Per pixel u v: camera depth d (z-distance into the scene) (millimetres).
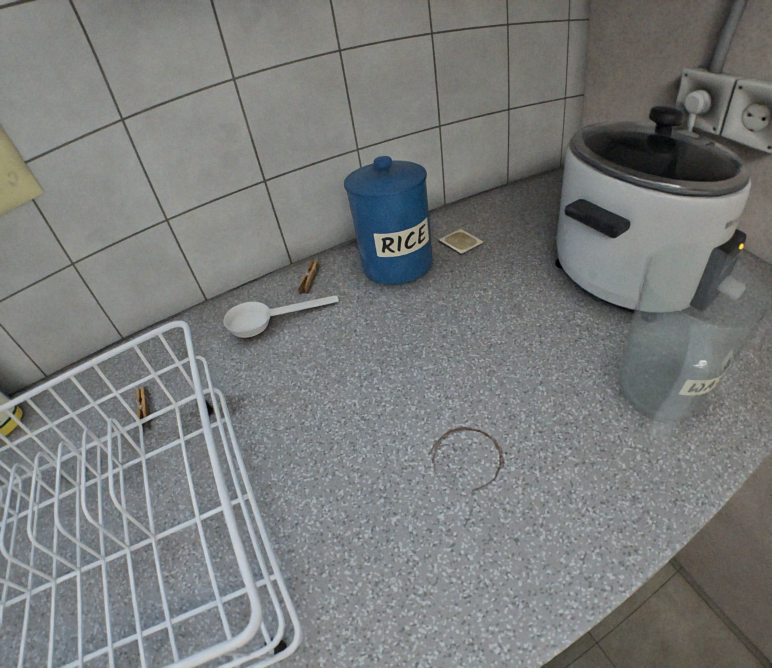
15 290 476
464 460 396
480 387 455
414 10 511
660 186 373
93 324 567
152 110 446
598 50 652
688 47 507
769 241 528
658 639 878
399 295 586
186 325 402
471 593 308
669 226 390
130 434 470
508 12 566
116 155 455
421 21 525
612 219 412
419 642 286
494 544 334
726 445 353
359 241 582
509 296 554
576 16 617
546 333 498
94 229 493
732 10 420
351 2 471
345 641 292
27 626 291
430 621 297
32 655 291
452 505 365
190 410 486
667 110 395
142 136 458
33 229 449
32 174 413
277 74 492
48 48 350
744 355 424
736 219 387
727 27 432
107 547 365
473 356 488
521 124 716
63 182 439
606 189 415
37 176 418
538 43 623
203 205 553
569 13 608
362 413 452
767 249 536
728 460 341
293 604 318
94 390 535
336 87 538
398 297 583
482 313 538
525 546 328
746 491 724
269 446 437
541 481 368
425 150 664
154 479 421
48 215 450
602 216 418
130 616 315
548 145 775
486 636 282
